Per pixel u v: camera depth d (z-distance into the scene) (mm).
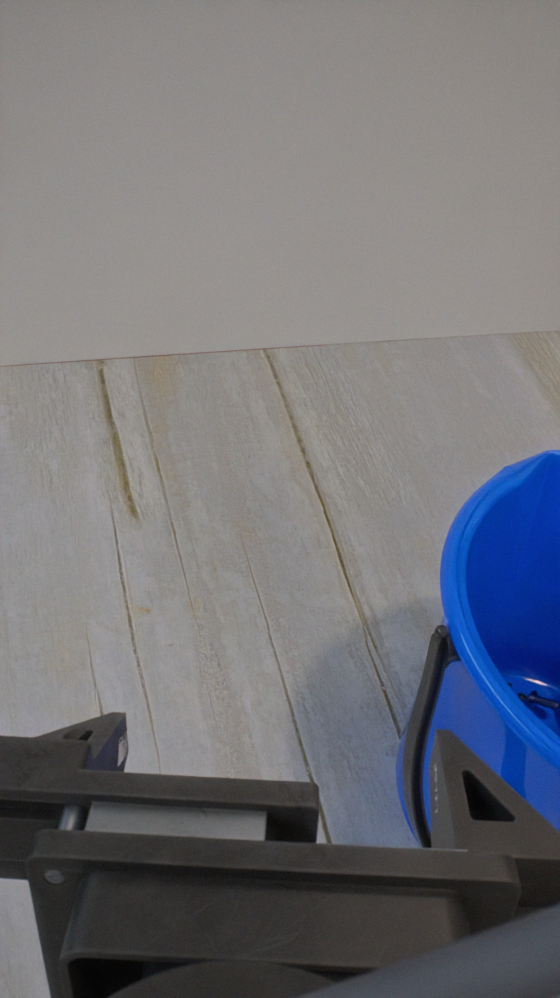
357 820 680
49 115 789
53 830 183
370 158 907
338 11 784
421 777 519
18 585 789
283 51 799
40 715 706
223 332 1033
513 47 853
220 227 924
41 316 950
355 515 900
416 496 930
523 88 890
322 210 941
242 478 916
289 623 799
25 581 793
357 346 1096
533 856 212
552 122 929
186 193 884
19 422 930
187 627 782
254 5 762
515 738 488
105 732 232
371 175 923
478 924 185
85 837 182
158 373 1013
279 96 831
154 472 905
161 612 789
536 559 671
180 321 1005
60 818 198
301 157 886
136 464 910
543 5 828
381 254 1006
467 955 65
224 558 841
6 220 855
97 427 940
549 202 1010
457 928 172
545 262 1079
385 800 695
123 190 864
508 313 1130
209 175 875
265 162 880
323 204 935
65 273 918
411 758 516
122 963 197
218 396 999
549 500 636
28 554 814
